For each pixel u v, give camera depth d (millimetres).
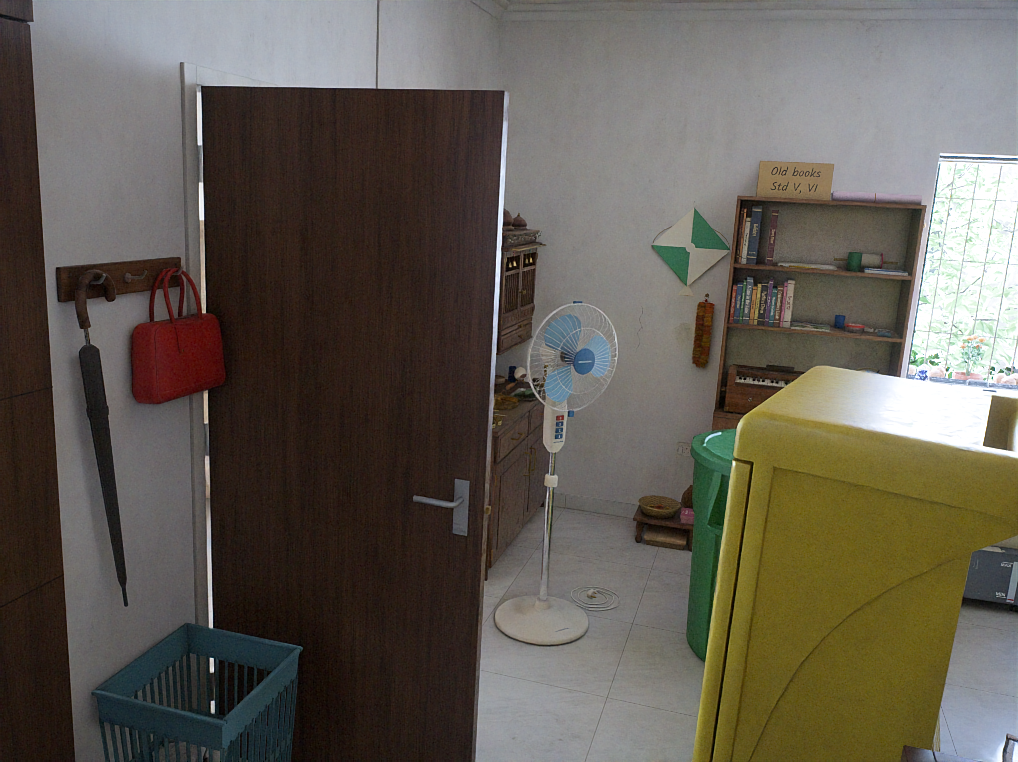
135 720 2170
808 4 4172
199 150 2357
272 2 2642
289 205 2309
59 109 1915
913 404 2344
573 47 4588
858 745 2184
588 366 3336
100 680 2247
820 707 2219
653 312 4728
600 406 4918
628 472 4943
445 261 2192
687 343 4706
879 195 4108
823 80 4266
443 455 2296
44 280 1903
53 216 1932
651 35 4462
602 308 4808
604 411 4917
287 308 2370
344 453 2396
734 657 2283
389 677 2487
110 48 2037
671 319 4707
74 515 2094
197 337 2303
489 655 3430
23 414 1889
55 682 2068
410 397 2296
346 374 2348
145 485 2330
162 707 2128
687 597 4024
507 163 4811
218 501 2572
